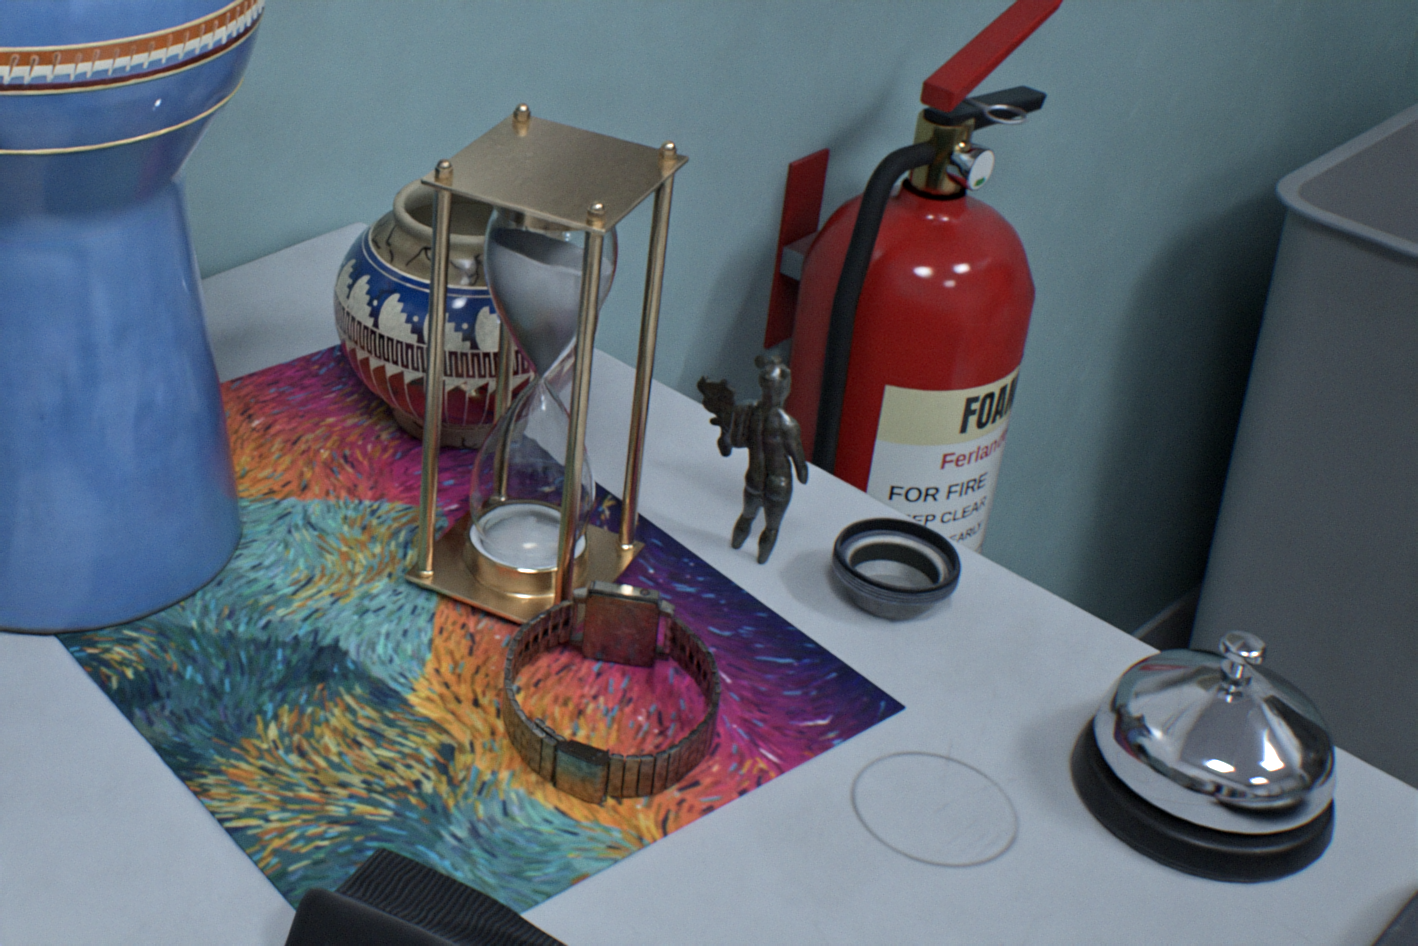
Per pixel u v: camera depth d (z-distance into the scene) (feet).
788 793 2.246
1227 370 6.564
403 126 3.467
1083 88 5.109
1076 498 6.130
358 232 3.417
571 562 2.401
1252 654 2.130
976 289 4.029
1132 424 6.200
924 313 4.030
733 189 4.223
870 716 2.352
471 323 2.637
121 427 2.374
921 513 4.248
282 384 2.968
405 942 1.964
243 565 2.579
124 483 2.400
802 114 4.288
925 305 4.028
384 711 2.340
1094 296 5.645
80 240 2.268
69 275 2.282
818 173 4.400
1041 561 6.139
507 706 2.276
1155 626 6.981
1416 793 2.269
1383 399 5.284
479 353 2.643
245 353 3.057
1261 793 2.102
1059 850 2.178
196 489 2.484
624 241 4.034
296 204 3.366
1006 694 2.402
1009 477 5.738
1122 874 2.149
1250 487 5.680
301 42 3.229
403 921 1.999
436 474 2.460
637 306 4.154
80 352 2.320
